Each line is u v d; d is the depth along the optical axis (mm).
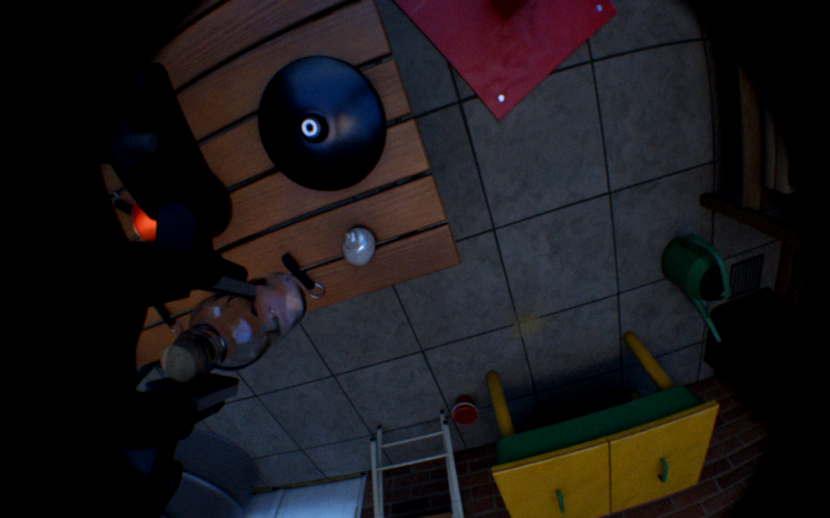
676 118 1064
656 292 1393
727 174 1157
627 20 920
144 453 86
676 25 918
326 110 362
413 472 1802
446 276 1318
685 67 983
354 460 1842
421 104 1030
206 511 1404
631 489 1182
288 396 1591
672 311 1446
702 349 1570
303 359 1486
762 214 930
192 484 1446
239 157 409
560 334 1475
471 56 959
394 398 1618
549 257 1296
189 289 86
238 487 1650
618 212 1221
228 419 1666
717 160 1134
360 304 1363
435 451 1823
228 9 326
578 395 1663
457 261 491
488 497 1551
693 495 1218
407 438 1762
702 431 1040
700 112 1053
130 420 64
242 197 434
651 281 1367
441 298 1364
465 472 1705
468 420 1590
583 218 1227
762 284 1403
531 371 1572
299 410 1638
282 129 372
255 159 412
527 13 905
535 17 911
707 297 1212
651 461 1098
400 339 1453
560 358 1541
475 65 972
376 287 506
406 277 500
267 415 1654
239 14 331
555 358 1539
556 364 1557
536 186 1166
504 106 1030
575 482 1124
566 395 1658
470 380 1581
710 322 1260
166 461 89
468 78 989
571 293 1377
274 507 1849
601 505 1224
